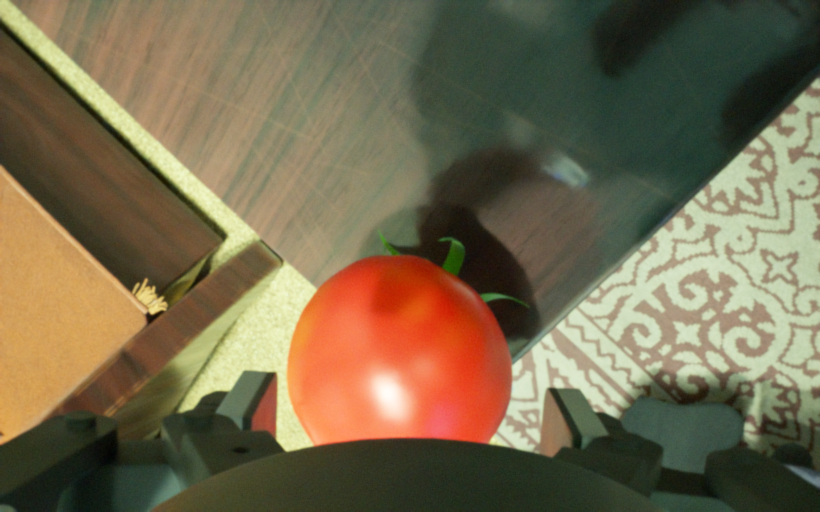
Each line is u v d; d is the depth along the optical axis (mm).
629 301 1011
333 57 288
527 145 272
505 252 294
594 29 246
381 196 306
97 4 323
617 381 1068
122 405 991
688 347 1003
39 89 1208
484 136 277
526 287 296
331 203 317
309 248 331
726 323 967
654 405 958
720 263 938
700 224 928
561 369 1098
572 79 256
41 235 1052
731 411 911
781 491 145
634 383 1059
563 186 273
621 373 1061
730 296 950
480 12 259
